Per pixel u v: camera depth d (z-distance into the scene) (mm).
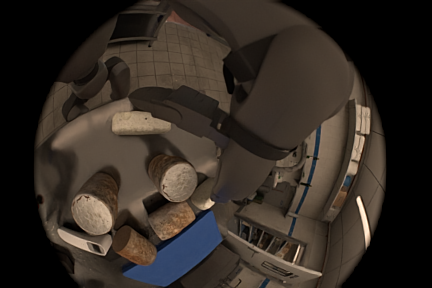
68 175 64
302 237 1299
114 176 140
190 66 965
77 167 80
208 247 379
